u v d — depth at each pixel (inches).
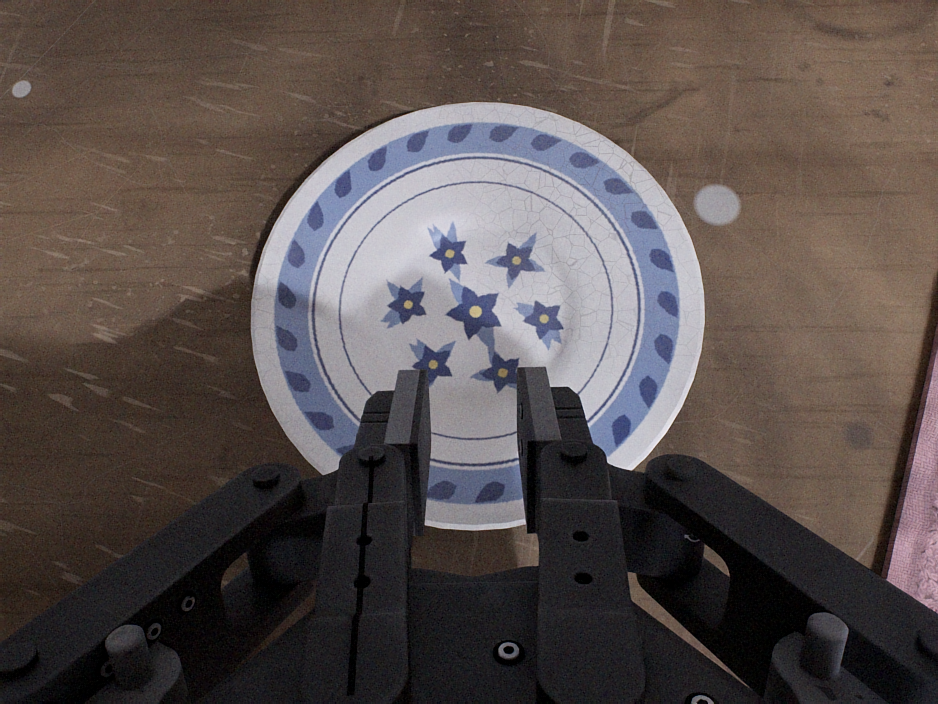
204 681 4.70
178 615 4.40
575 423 6.28
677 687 3.60
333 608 3.83
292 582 5.38
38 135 11.23
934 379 9.17
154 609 4.23
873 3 10.97
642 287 9.27
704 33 11.00
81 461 9.76
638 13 11.16
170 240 10.58
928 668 3.59
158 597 4.24
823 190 10.18
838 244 9.94
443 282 9.86
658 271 9.26
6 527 9.57
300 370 9.19
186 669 4.54
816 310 9.71
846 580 4.17
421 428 6.18
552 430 5.87
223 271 10.39
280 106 11.09
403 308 9.79
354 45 11.32
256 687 3.67
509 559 9.08
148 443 9.77
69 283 10.50
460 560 9.11
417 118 9.99
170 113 11.19
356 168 9.90
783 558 4.36
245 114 11.09
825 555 4.37
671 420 8.65
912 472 8.88
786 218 10.09
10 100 11.45
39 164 11.08
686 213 10.20
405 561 4.15
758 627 4.49
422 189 9.93
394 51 11.24
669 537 5.17
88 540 9.46
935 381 9.16
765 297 9.80
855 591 4.09
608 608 3.77
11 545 9.50
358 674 3.31
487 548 9.13
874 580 4.17
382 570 4.08
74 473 9.72
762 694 4.58
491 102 10.89
